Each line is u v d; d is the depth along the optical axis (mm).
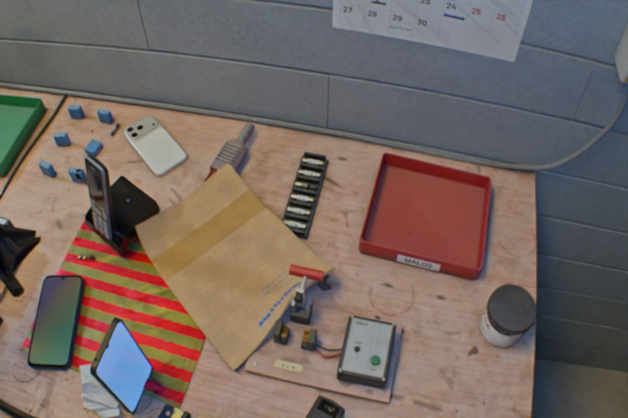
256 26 904
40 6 968
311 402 750
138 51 1010
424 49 857
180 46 977
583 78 807
